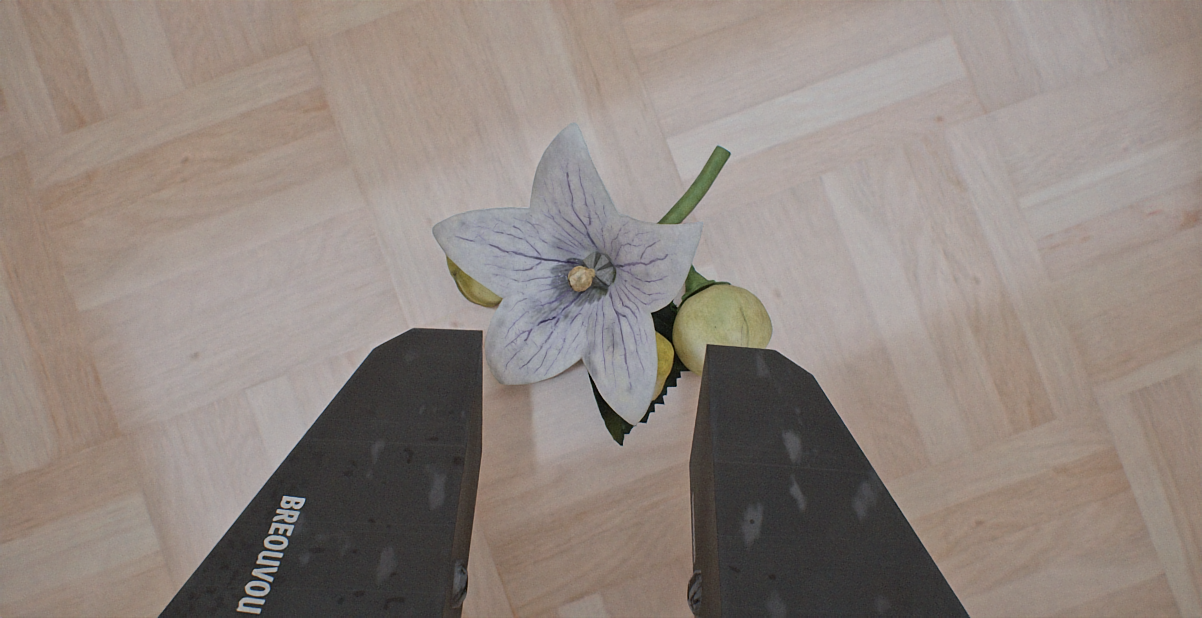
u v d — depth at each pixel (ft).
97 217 0.794
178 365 0.788
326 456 0.571
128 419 0.786
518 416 0.782
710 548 0.569
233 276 0.790
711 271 0.784
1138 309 0.778
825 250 0.784
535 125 0.791
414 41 0.796
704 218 0.786
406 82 0.794
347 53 0.796
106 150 0.796
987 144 0.785
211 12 0.799
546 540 0.777
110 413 0.787
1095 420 0.775
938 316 0.780
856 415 0.778
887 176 0.785
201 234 0.792
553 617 0.775
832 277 0.783
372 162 0.792
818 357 0.780
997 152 0.785
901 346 0.780
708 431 0.606
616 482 0.778
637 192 0.788
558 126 0.791
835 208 0.785
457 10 0.796
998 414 0.776
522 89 0.793
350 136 0.793
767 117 0.789
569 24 0.794
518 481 0.780
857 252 0.783
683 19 0.793
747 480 0.574
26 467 0.786
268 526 0.540
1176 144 0.783
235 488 0.783
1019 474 0.774
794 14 0.792
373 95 0.794
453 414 0.594
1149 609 0.768
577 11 0.795
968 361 0.778
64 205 0.794
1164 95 0.785
